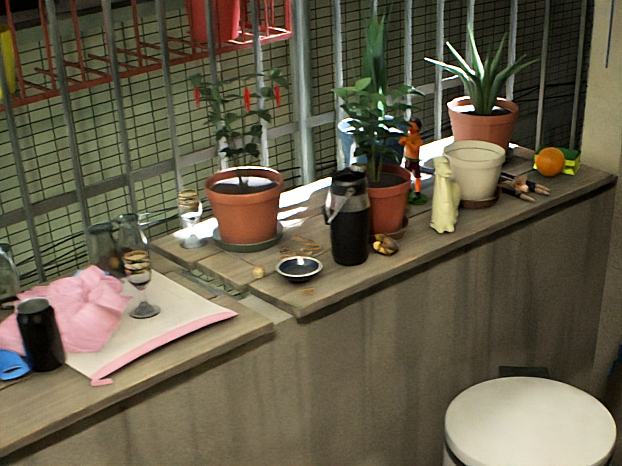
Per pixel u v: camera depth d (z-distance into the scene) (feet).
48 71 12.133
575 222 7.540
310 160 16.039
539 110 7.906
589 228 7.727
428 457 7.517
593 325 8.475
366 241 6.112
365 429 6.791
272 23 13.578
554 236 7.415
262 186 6.293
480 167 6.685
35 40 12.011
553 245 7.460
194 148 14.816
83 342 5.348
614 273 8.166
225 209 6.144
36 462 4.912
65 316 5.370
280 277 6.047
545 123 20.519
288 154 16.220
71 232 13.939
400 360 6.727
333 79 16.150
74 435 5.015
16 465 4.828
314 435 6.425
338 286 5.941
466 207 6.915
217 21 12.474
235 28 13.142
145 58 12.572
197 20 12.887
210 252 6.356
